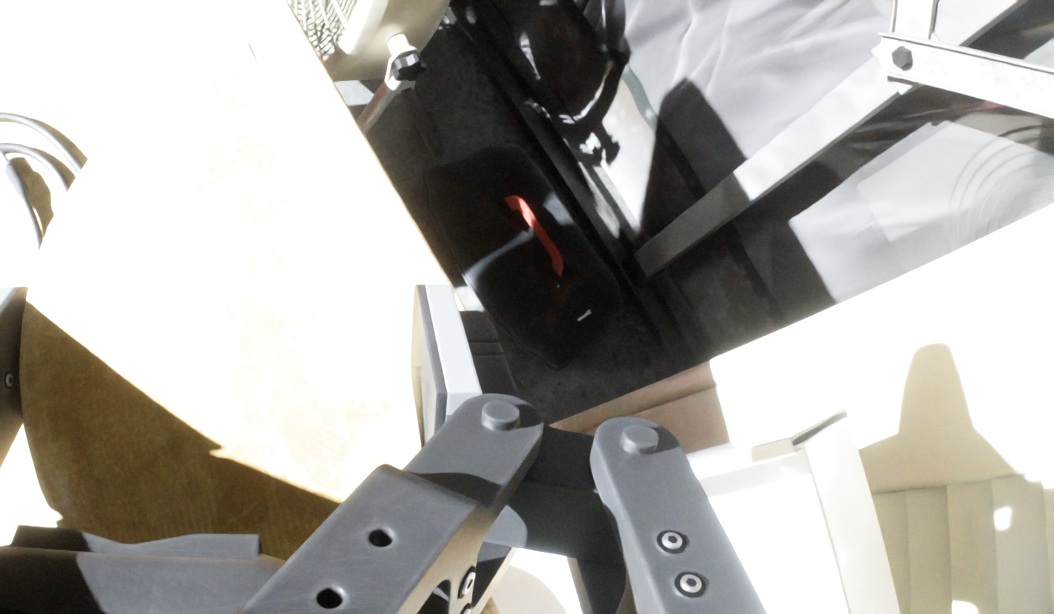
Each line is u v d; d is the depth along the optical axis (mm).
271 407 108
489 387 107
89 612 56
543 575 344
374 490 70
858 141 1640
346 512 67
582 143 1370
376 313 385
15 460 302
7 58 354
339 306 113
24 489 299
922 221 1370
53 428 101
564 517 92
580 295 1156
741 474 340
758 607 68
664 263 1161
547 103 1374
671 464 88
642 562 73
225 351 109
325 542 63
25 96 352
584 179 1329
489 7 1406
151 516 101
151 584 61
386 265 394
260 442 107
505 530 95
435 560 64
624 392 1245
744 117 1529
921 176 1320
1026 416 282
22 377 102
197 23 400
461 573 74
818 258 1476
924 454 349
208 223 112
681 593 69
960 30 542
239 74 119
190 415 105
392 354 381
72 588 58
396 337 384
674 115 1465
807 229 1490
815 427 297
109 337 106
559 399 1206
